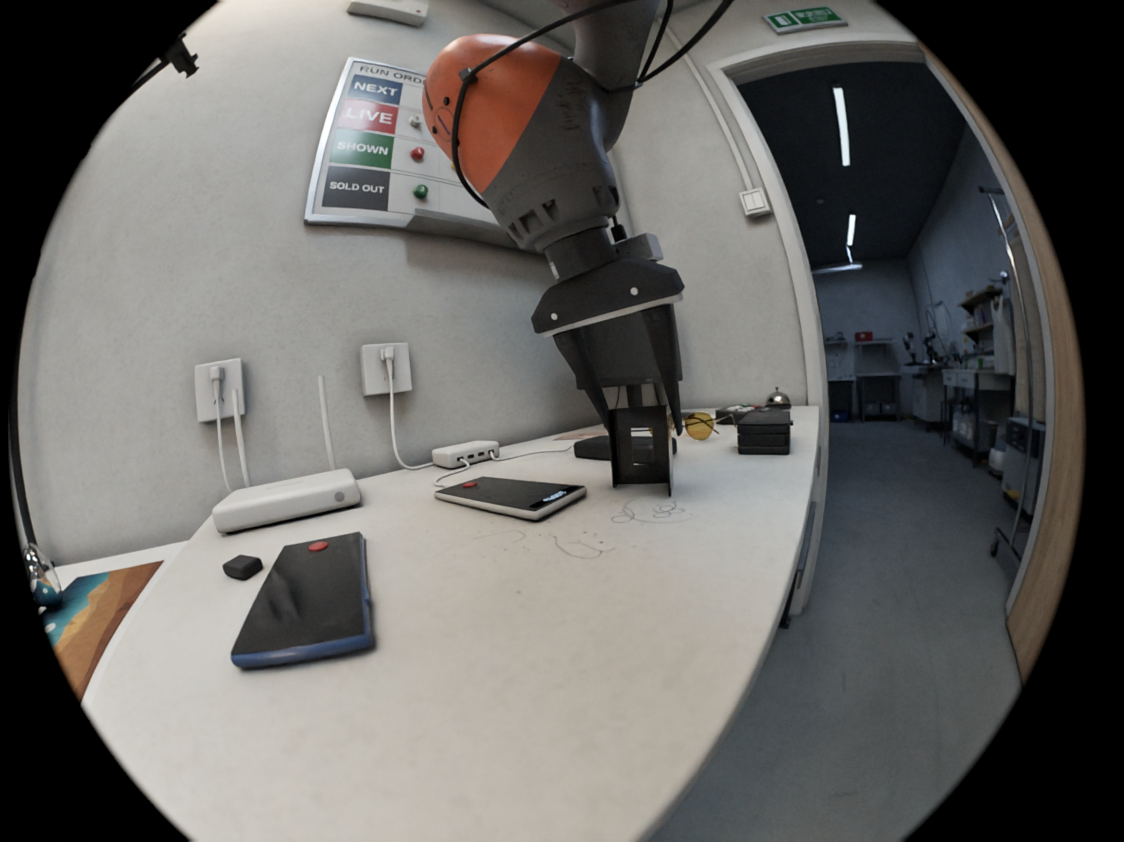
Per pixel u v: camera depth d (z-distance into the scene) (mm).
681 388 1140
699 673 87
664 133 912
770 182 704
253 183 321
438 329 627
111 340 172
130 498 213
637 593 146
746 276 880
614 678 94
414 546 228
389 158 495
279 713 63
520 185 184
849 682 478
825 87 781
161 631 72
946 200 960
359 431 525
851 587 857
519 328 768
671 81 787
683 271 1040
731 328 961
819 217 2695
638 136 993
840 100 800
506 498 298
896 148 926
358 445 524
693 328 1062
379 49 391
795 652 696
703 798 352
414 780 52
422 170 552
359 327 517
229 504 241
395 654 111
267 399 409
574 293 253
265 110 273
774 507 208
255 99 241
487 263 700
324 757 52
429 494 375
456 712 82
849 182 1772
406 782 51
